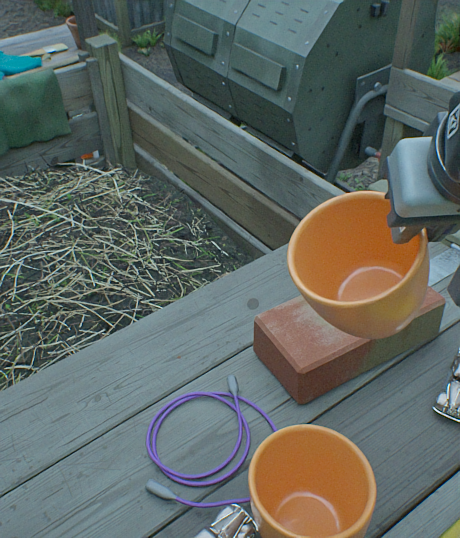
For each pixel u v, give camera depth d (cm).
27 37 234.6
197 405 78.2
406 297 50.8
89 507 68.7
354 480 62.9
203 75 213.7
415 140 42.1
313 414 76.6
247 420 76.2
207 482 69.6
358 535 56.3
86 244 141.8
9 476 72.1
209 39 200.2
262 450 61.7
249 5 190.3
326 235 59.1
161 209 159.0
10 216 147.4
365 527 56.8
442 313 82.6
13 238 143.3
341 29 174.4
